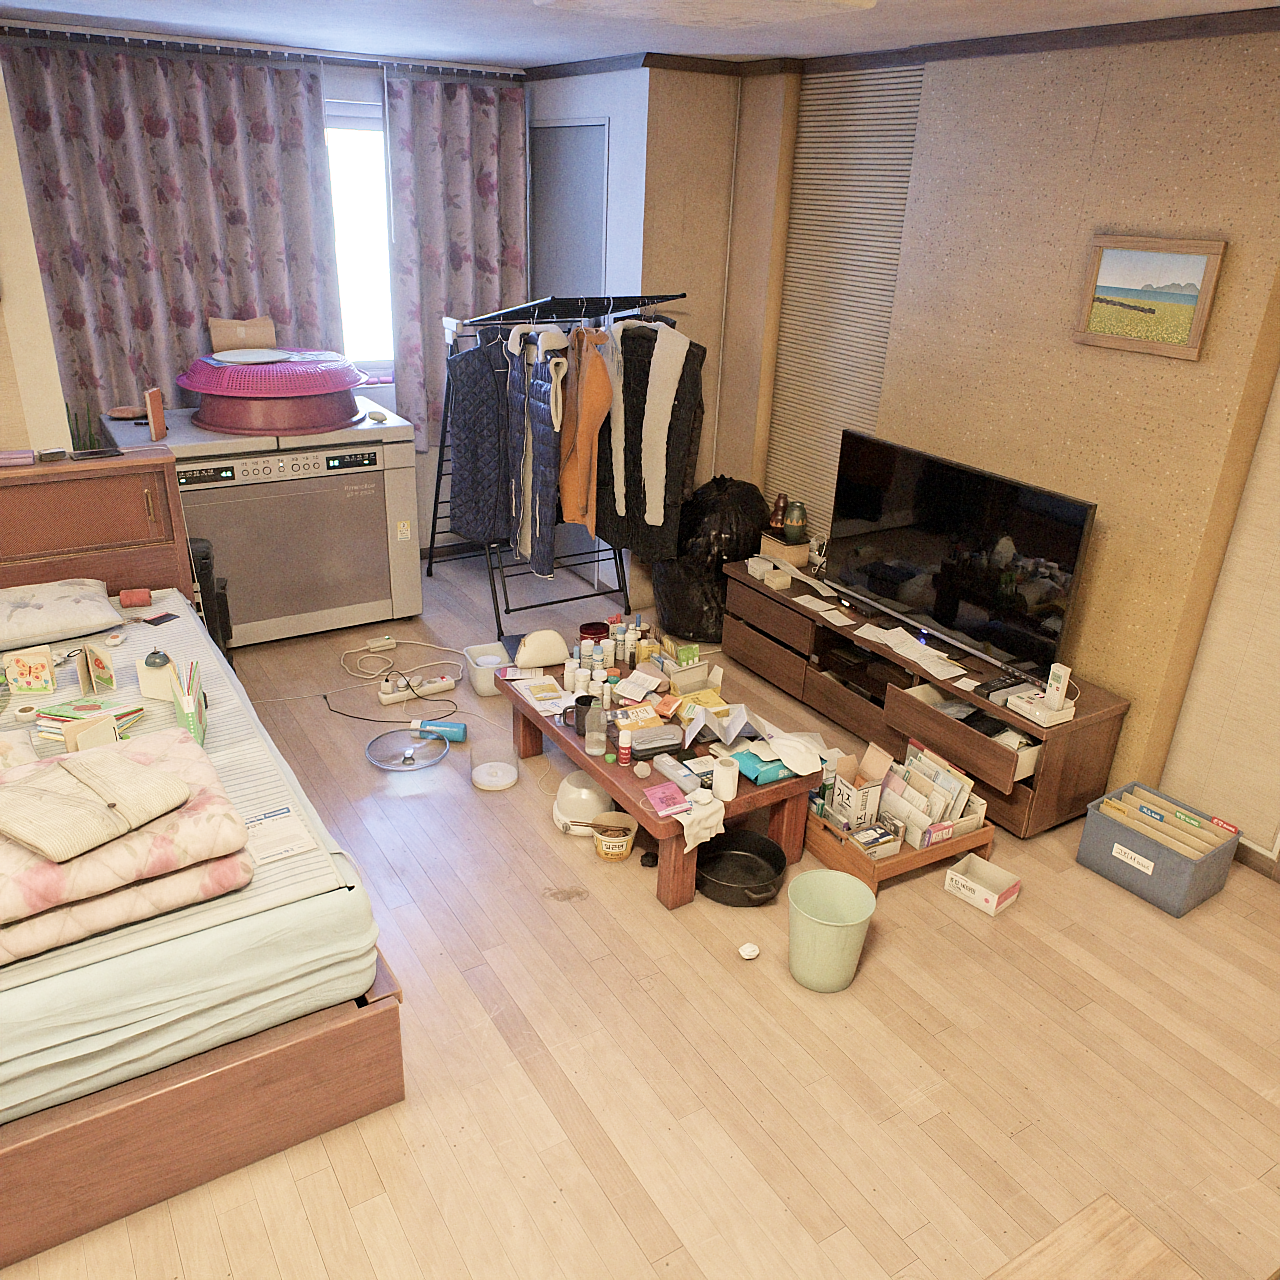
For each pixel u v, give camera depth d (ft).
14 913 5.862
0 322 10.541
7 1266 6.210
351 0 9.799
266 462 13.288
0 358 10.654
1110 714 10.474
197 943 6.347
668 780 9.519
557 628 15.306
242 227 14.197
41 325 10.736
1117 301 9.943
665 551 14.113
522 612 15.816
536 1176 6.910
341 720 12.515
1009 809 10.598
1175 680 10.454
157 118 13.279
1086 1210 4.109
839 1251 6.502
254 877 6.860
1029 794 10.341
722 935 9.193
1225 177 8.947
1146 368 9.871
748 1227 6.629
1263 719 10.041
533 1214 6.656
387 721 12.513
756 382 14.651
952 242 11.501
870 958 8.990
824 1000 8.505
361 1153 7.022
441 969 8.670
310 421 13.465
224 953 6.415
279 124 14.182
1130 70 9.470
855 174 12.692
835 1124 7.383
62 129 12.786
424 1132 7.194
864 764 10.286
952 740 10.567
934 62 11.259
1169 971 8.979
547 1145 7.134
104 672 9.211
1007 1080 7.807
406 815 10.722
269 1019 6.763
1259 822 10.267
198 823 6.453
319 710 12.725
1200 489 9.646
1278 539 9.608
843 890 8.822
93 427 14.339
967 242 11.332
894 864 9.579
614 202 14.261
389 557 14.714
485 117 15.441
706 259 14.482
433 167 15.259
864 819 10.155
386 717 12.625
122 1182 6.420
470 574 17.232
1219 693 10.369
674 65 13.132
